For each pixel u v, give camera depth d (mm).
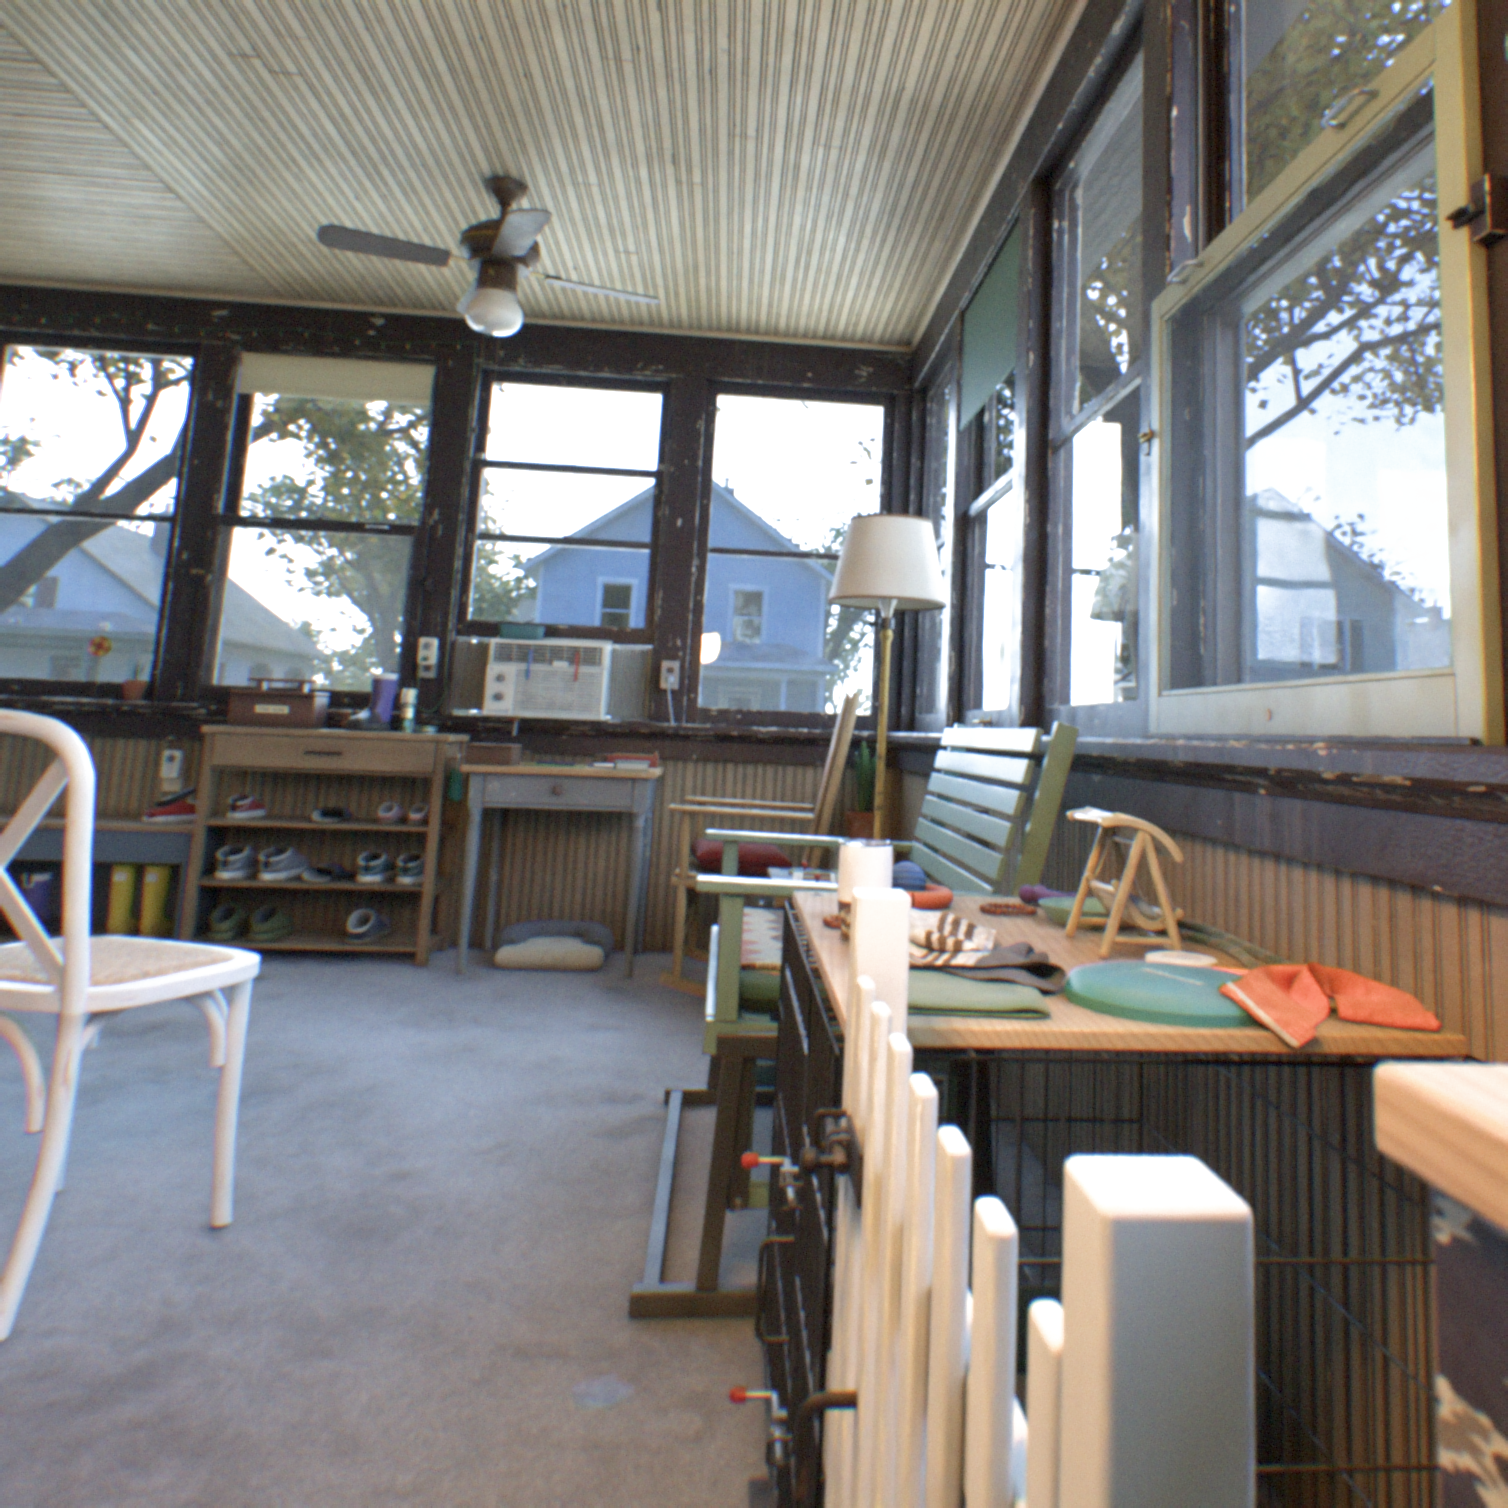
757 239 4335
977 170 3737
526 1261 2076
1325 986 1193
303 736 4846
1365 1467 1018
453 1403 1638
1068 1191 372
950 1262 556
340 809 4551
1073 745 2166
